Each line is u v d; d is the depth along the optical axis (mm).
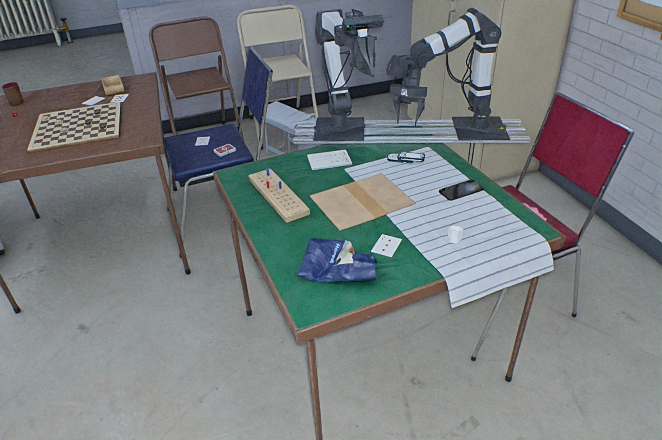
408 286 1415
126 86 2626
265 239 1597
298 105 3957
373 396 1977
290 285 1433
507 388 1983
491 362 2083
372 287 1416
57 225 2921
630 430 1821
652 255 2544
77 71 4894
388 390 1996
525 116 2948
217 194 3120
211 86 3190
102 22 5735
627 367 2036
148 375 2084
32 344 2227
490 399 1948
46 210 3045
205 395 2002
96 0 5595
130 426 1902
